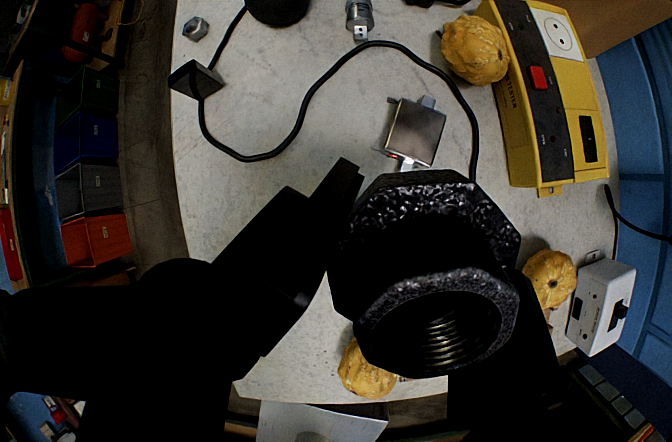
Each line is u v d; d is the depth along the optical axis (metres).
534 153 0.158
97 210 1.086
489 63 0.144
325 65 0.219
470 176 0.209
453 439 0.984
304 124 0.229
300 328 0.254
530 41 0.142
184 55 0.237
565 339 0.212
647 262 0.131
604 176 0.144
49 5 0.592
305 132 0.229
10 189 0.551
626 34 0.085
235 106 0.235
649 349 0.096
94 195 1.029
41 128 0.868
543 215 0.205
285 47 0.222
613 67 0.139
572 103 0.143
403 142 0.190
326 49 0.217
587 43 0.135
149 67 1.146
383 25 0.206
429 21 0.198
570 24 0.128
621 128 0.159
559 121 0.148
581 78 0.136
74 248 1.114
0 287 0.503
